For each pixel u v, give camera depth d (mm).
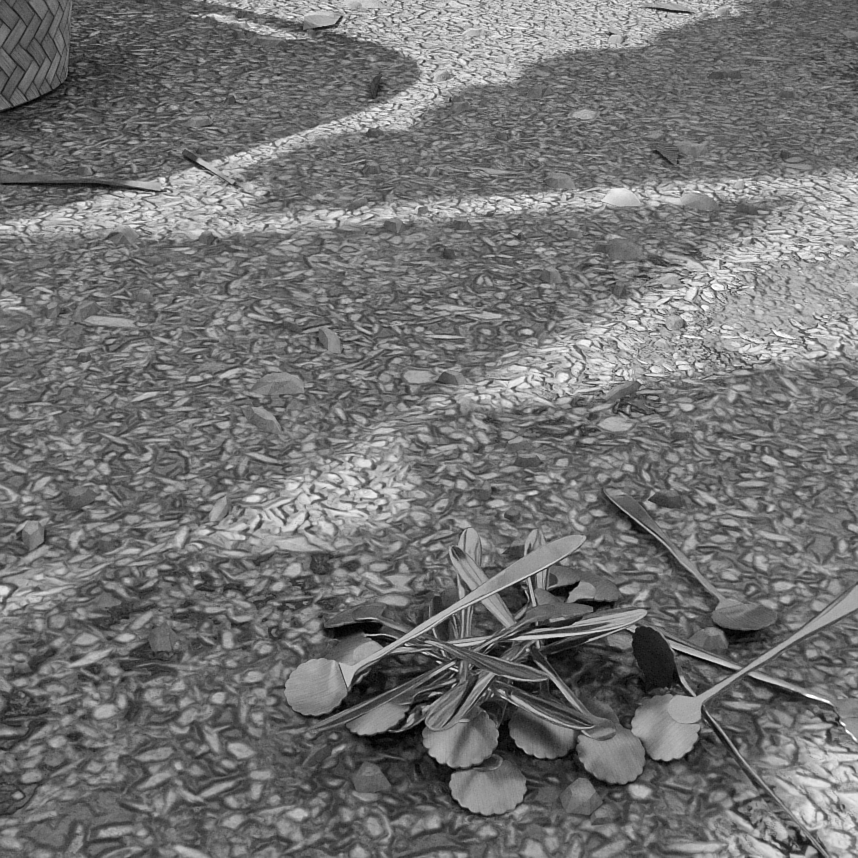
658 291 890
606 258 933
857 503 687
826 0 1561
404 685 525
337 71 1277
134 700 549
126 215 972
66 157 1066
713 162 1099
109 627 587
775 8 1523
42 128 1121
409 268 910
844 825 506
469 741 520
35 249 918
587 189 1041
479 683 523
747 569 638
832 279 912
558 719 520
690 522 669
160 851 486
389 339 823
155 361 791
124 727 536
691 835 499
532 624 599
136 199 998
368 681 565
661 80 1282
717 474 707
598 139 1138
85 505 666
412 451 713
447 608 551
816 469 713
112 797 503
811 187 1058
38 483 681
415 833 496
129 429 727
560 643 566
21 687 554
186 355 799
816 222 999
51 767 517
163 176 1038
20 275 884
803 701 562
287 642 580
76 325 827
